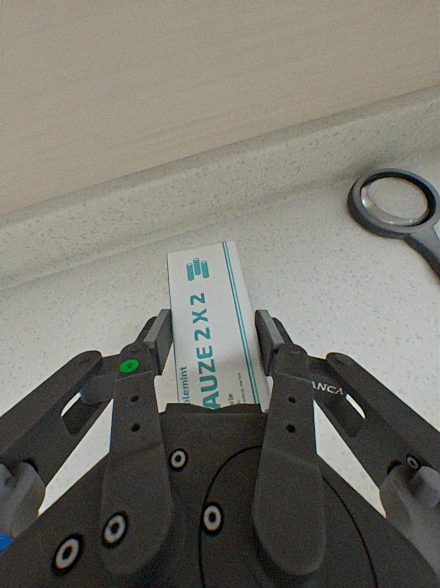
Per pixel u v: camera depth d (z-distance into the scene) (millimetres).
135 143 137
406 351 147
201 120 136
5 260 174
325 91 141
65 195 153
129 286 188
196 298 122
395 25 117
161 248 199
